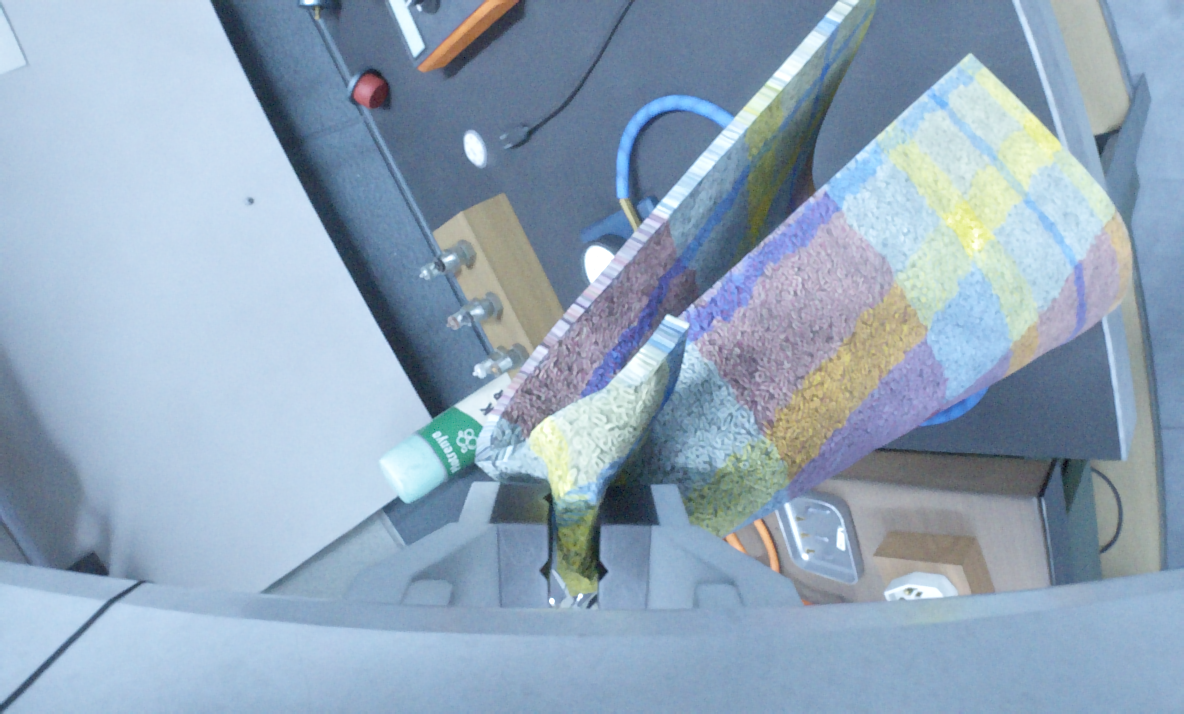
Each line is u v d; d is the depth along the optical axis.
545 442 0.102
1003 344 0.157
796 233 0.134
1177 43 0.662
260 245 0.598
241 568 0.575
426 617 0.059
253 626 0.055
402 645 0.054
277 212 0.608
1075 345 0.258
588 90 0.413
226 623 0.055
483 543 0.091
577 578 0.104
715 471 0.120
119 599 0.056
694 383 0.124
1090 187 0.170
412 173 0.681
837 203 0.141
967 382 0.156
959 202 0.156
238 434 0.581
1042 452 0.297
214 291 0.571
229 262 0.580
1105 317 0.240
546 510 0.099
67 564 0.481
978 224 0.156
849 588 0.485
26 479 0.465
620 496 0.104
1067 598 0.060
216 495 0.566
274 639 0.054
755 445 0.122
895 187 0.149
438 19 0.435
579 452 0.096
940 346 0.145
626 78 0.382
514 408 0.121
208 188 0.568
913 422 0.151
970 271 0.150
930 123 0.162
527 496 0.103
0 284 0.455
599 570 0.101
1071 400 0.272
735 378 0.124
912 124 0.160
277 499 0.599
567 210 0.504
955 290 0.148
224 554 0.566
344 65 0.681
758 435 0.123
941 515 0.374
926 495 0.376
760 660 0.054
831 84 0.166
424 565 0.080
